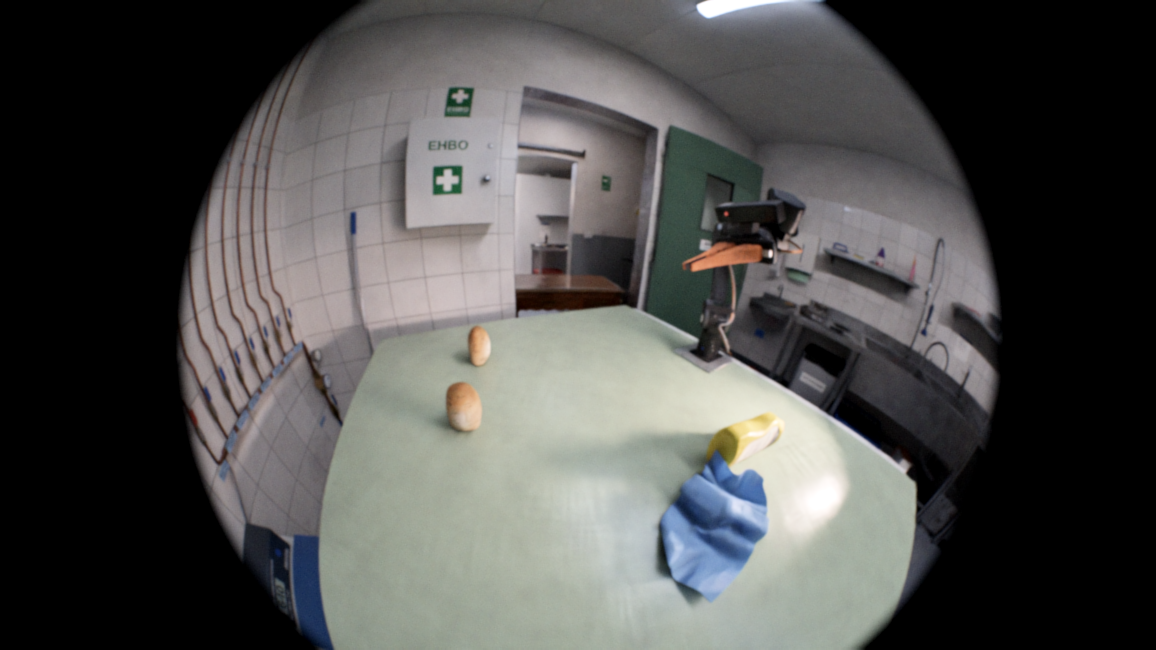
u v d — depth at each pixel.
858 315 1.303
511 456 0.356
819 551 0.168
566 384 0.553
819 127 0.894
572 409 0.477
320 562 0.092
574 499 0.299
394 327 1.019
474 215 0.887
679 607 0.157
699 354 0.705
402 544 0.183
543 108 1.731
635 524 0.267
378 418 0.366
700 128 1.343
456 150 0.716
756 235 0.307
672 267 1.642
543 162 3.756
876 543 0.115
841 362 1.422
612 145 2.261
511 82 0.737
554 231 4.448
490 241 1.108
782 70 0.537
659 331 0.899
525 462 0.349
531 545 0.230
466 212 0.864
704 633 0.119
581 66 0.814
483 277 1.172
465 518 0.246
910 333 0.835
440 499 0.262
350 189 0.625
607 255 2.917
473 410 0.360
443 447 0.347
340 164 0.532
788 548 0.194
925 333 0.600
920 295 0.698
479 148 0.757
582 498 0.301
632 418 0.464
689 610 0.151
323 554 0.105
